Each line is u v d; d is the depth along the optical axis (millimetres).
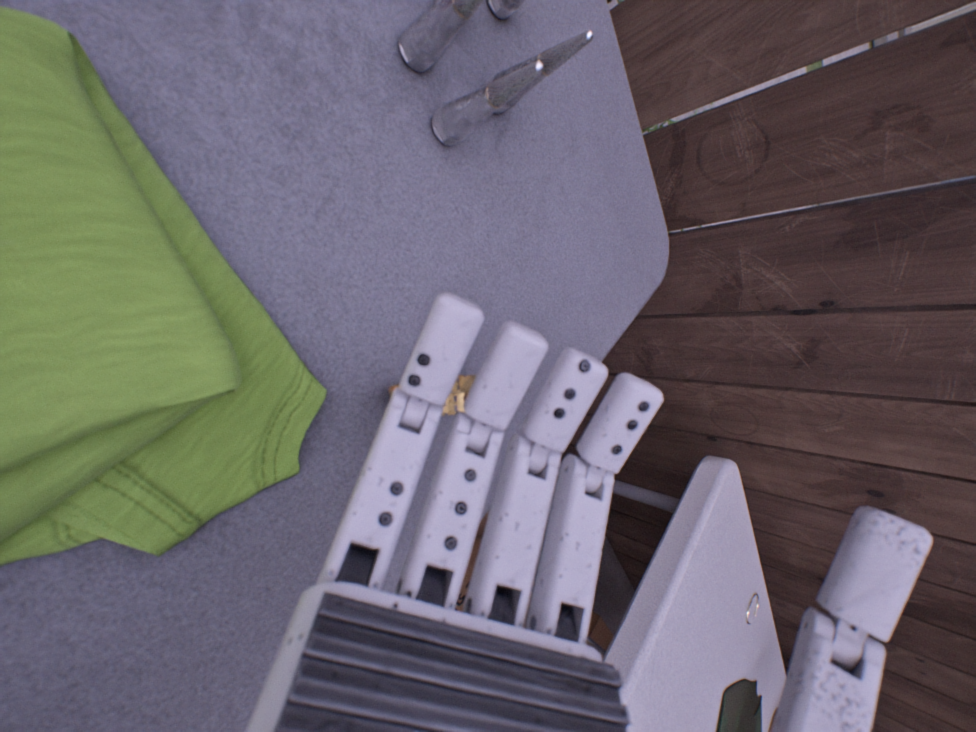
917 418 558
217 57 165
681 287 656
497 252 274
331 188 199
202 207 165
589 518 122
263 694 75
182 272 132
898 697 1001
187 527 161
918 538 96
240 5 169
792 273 541
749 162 491
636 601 514
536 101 289
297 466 192
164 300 126
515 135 278
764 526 904
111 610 154
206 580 175
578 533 120
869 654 98
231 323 160
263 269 182
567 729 83
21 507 120
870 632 97
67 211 112
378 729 70
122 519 145
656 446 961
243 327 163
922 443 575
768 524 891
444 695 78
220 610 179
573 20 310
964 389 501
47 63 110
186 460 161
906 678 938
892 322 504
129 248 121
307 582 203
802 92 423
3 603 135
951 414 528
